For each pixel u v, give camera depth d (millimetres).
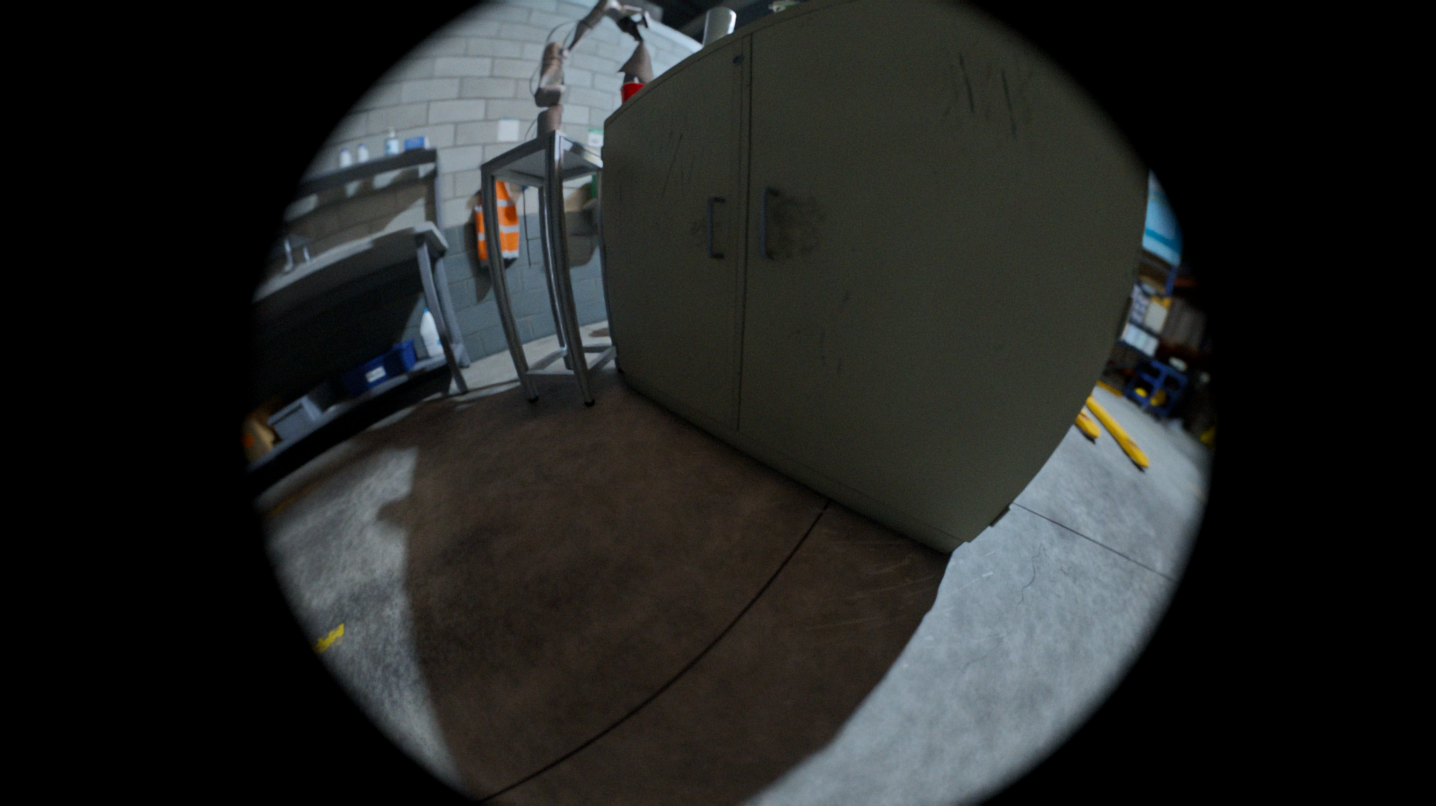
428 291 636
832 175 271
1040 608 199
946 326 274
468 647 183
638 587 368
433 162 495
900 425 378
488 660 181
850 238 308
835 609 333
